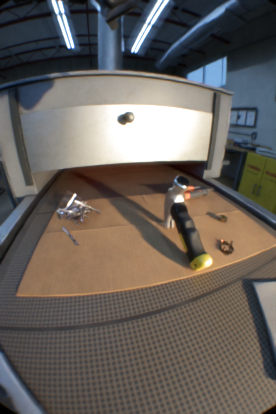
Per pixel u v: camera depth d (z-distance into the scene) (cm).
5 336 10.6
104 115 38.3
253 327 12.4
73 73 30.1
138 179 59.3
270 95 156.3
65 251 24.2
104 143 42.2
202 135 48.5
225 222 32.0
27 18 98.4
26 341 11.0
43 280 18.6
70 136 38.5
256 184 158.8
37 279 18.6
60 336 12.5
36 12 107.9
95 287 18.5
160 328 14.1
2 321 12.1
